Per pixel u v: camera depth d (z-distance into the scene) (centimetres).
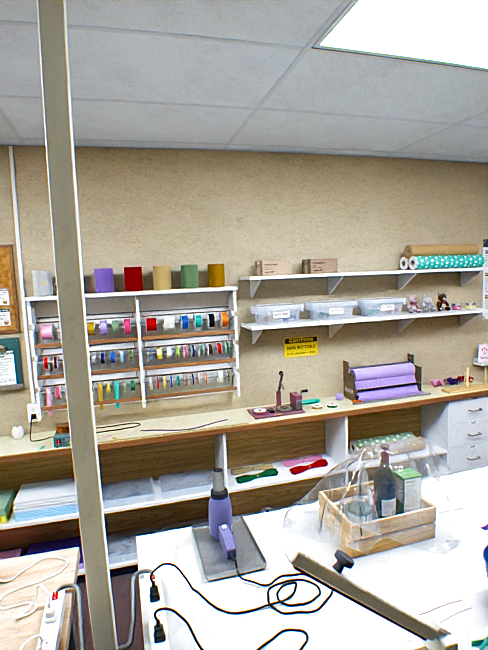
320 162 306.8
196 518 307.2
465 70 178.5
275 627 114.4
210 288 273.9
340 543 148.2
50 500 251.6
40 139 246.7
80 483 104.9
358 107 219.5
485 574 129.9
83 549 106.7
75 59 158.1
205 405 301.5
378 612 89.7
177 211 283.4
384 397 314.4
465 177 341.2
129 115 218.1
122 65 165.1
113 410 284.8
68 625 117.4
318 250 312.9
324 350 322.1
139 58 160.3
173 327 277.3
